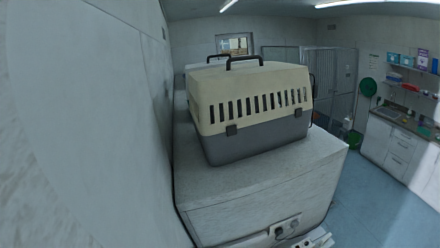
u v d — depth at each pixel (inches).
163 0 59.91
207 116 21.40
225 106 21.83
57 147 3.44
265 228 25.77
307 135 29.75
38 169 2.05
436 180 41.54
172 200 19.30
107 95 8.11
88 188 4.58
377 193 69.50
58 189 2.97
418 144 55.92
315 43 150.07
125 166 8.78
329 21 125.37
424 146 51.85
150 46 25.79
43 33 2.75
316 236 30.33
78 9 4.69
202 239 22.22
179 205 18.50
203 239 22.29
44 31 2.78
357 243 48.84
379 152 84.73
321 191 26.98
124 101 10.90
